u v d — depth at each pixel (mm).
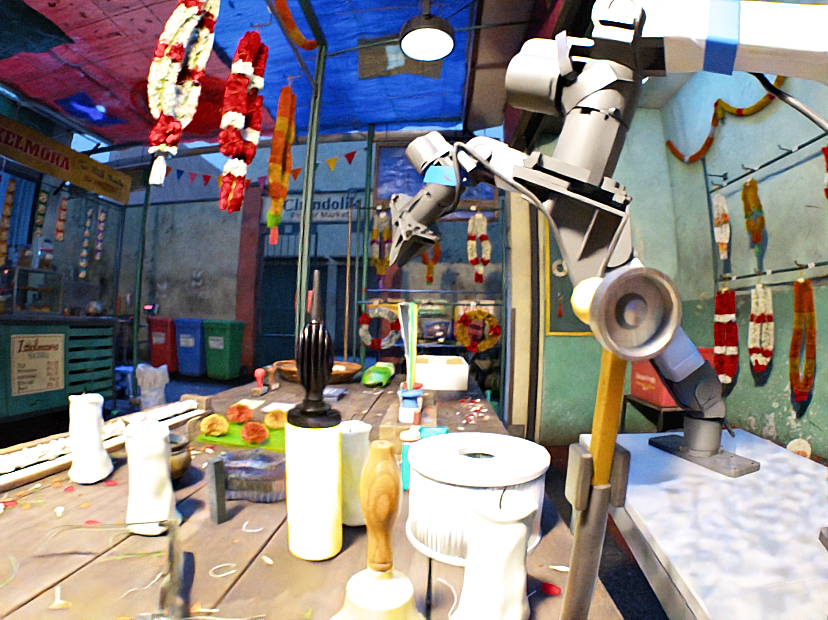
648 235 2830
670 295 128
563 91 321
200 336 5277
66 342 2570
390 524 220
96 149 3675
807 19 187
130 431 334
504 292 2840
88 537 290
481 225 2842
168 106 778
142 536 318
